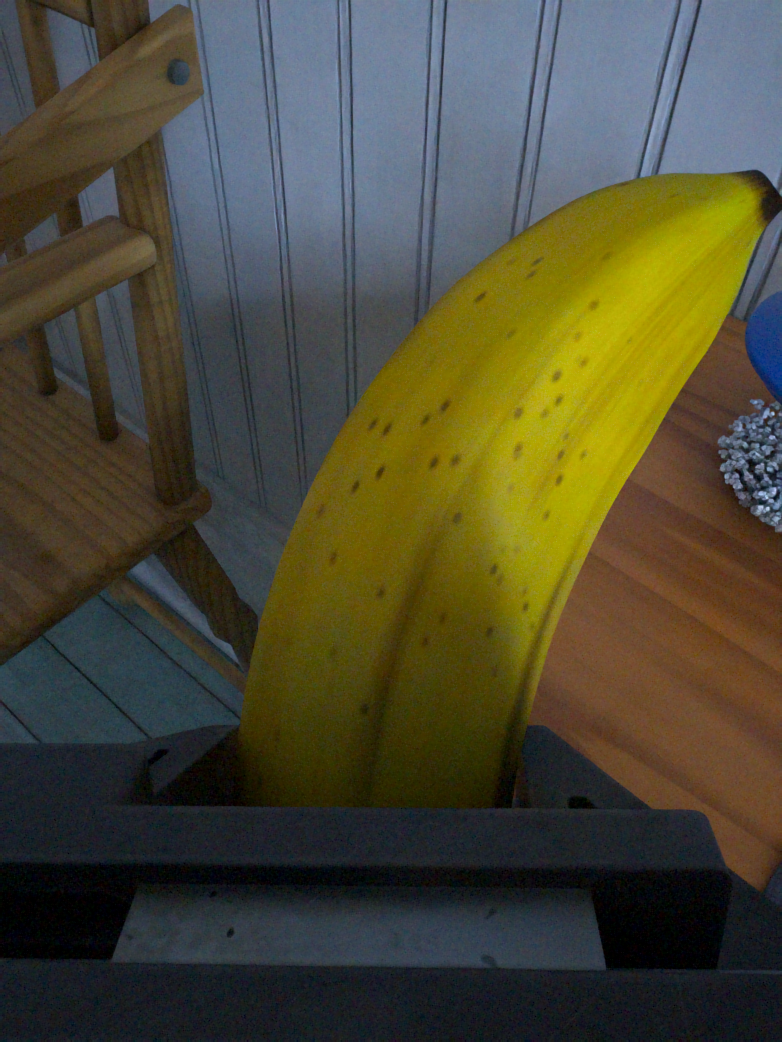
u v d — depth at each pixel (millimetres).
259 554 934
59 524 562
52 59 443
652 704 270
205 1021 65
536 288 124
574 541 127
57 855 80
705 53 367
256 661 129
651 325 124
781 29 343
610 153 422
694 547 310
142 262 440
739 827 245
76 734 1079
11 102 780
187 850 80
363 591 119
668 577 301
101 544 552
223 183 641
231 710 1103
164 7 574
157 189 431
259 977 68
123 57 363
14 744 94
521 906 76
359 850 79
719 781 254
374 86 495
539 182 459
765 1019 64
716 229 127
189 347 821
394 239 555
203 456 941
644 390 127
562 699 271
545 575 126
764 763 258
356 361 657
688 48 371
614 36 389
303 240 617
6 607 520
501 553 121
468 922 75
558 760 128
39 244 910
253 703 128
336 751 117
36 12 424
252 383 781
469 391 120
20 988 68
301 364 710
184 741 126
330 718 118
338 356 669
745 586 299
